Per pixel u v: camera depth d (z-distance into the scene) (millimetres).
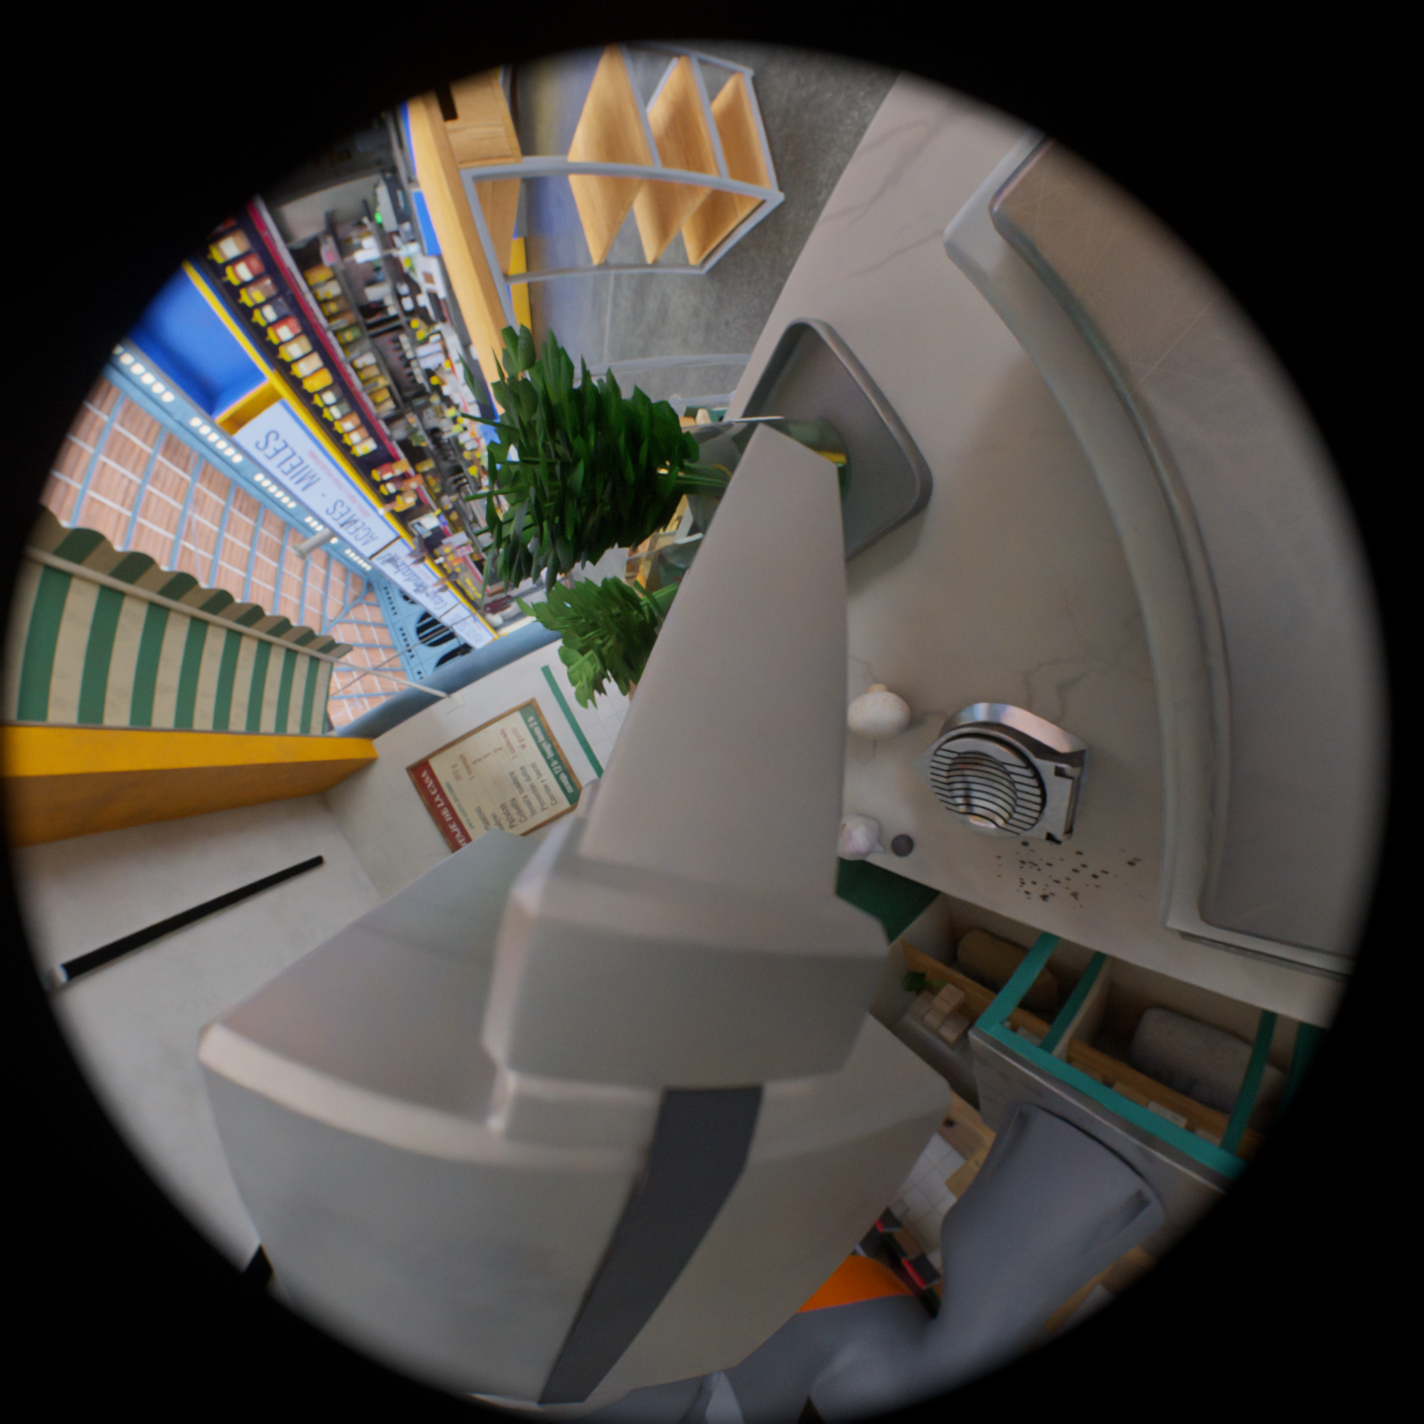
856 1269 174
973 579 160
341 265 846
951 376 107
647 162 299
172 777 461
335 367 1594
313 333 1206
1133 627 96
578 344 1775
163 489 2617
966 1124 546
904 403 134
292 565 7298
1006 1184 174
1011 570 139
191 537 3664
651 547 737
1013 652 159
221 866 697
